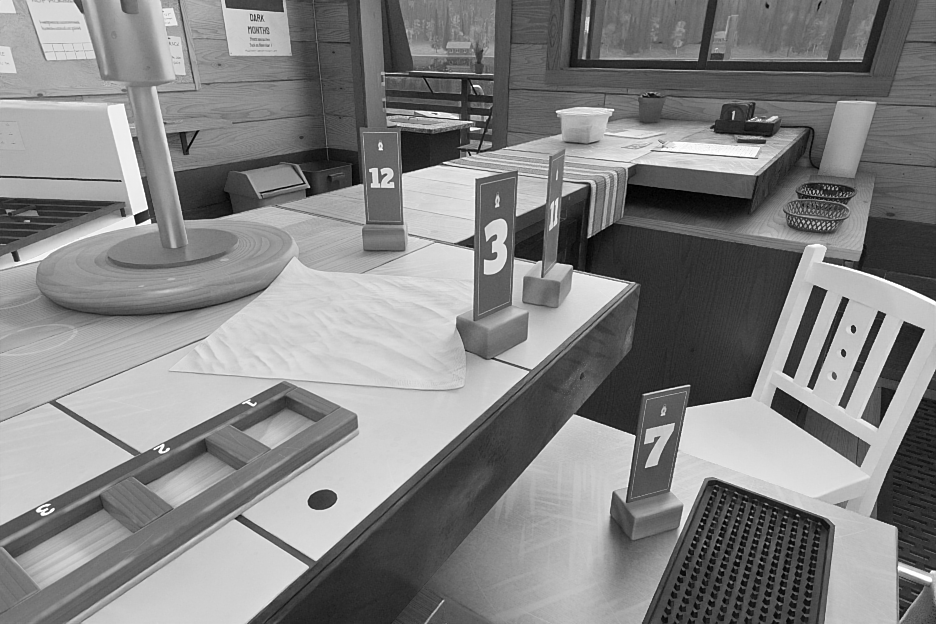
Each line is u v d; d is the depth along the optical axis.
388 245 0.957
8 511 0.421
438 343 0.659
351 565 0.391
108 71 0.717
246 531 0.404
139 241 0.861
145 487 0.412
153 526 0.379
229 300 0.760
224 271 0.769
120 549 0.362
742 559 0.675
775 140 2.160
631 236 1.819
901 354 2.618
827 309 1.485
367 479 0.453
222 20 3.263
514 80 3.164
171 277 0.747
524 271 0.880
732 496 0.768
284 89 3.699
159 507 0.394
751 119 2.337
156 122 0.771
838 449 2.204
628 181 1.753
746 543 0.696
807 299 1.564
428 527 0.470
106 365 0.610
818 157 2.533
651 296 1.851
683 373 1.882
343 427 0.484
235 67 3.391
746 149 1.935
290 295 0.783
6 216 1.504
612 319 0.760
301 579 0.368
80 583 0.339
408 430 0.512
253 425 0.506
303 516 0.417
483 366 0.616
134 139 3.022
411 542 0.452
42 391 0.565
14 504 0.428
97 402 0.548
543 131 3.173
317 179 3.694
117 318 0.714
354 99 3.806
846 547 0.699
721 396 1.839
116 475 0.422
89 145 1.572
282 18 3.568
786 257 1.601
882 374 2.685
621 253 1.856
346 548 0.392
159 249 0.829
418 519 0.453
